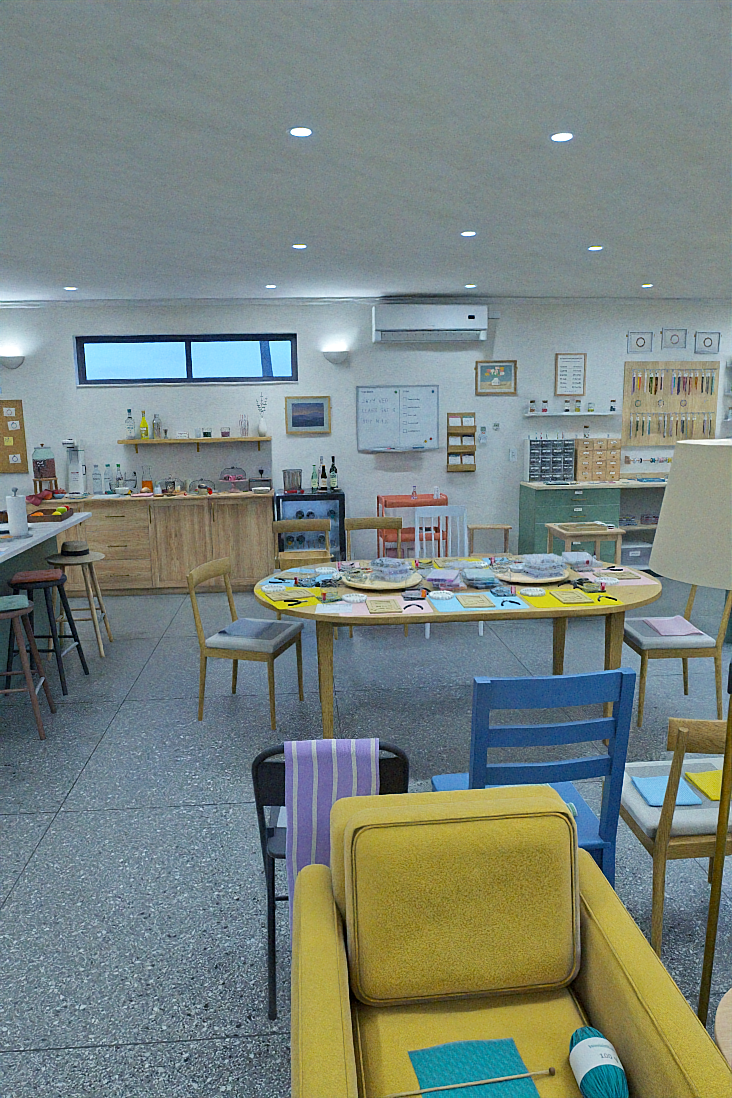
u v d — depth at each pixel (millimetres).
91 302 6478
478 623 5578
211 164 3001
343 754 1805
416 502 6569
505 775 1861
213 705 4091
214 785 3207
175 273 5348
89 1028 1919
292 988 1333
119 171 3057
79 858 2680
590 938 1452
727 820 1590
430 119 2568
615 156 2964
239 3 1799
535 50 2066
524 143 2813
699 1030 1174
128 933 2284
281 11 1842
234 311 6616
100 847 2749
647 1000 1246
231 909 2395
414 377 6865
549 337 6900
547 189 3418
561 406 7034
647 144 2826
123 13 1829
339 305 6684
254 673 4585
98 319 6529
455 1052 1337
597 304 6880
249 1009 1982
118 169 3031
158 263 4975
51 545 5173
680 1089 1103
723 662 4630
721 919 2296
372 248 4644
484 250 4745
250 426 6822
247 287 6020
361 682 4406
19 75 2151
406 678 4460
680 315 6965
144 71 2155
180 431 6643
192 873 2588
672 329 6974
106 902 2433
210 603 6287
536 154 2938
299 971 1336
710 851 2024
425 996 1442
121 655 4961
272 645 3677
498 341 6867
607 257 4996
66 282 5594
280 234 4232
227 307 6605
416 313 6538
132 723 3864
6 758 3476
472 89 2324
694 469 1399
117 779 3268
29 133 2607
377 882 1408
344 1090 1088
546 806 1475
